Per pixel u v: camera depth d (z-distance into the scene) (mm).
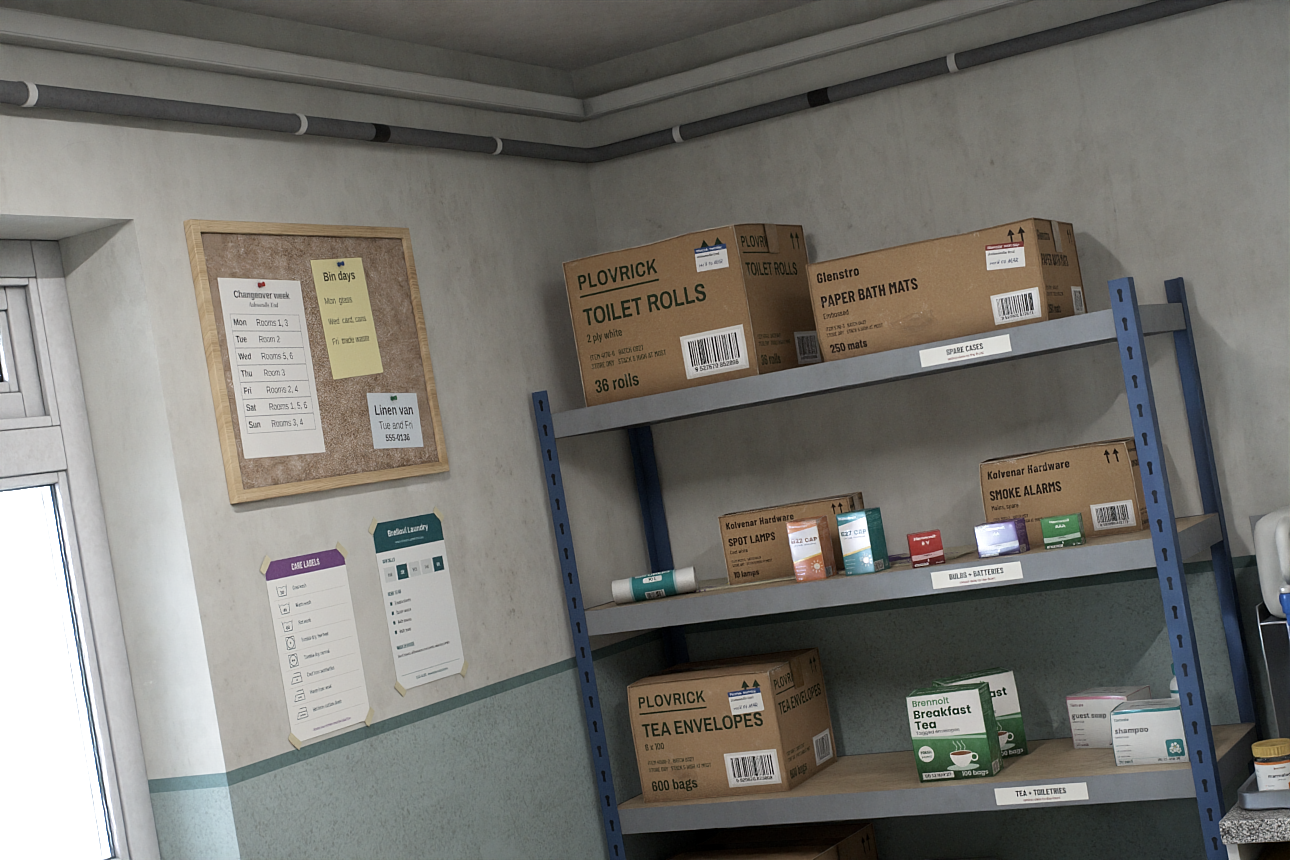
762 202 4127
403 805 3406
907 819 4067
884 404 4029
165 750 3089
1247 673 3668
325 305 3414
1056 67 3813
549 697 3861
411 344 3622
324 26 3555
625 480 4256
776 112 4046
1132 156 3755
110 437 3099
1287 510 3464
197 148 3201
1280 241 3636
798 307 3935
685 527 4267
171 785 3088
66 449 3066
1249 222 3660
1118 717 3499
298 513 3281
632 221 4277
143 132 3095
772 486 4161
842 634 4108
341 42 3594
